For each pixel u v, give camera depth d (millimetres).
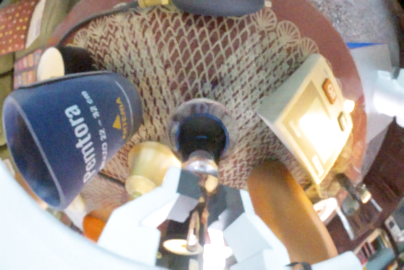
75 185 71
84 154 78
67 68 106
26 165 71
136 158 182
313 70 112
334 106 126
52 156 52
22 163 67
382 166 841
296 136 126
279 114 120
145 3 98
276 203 136
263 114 143
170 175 57
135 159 183
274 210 131
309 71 114
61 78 77
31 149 80
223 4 90
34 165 81
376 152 973
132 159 188
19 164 63
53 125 54
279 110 123
